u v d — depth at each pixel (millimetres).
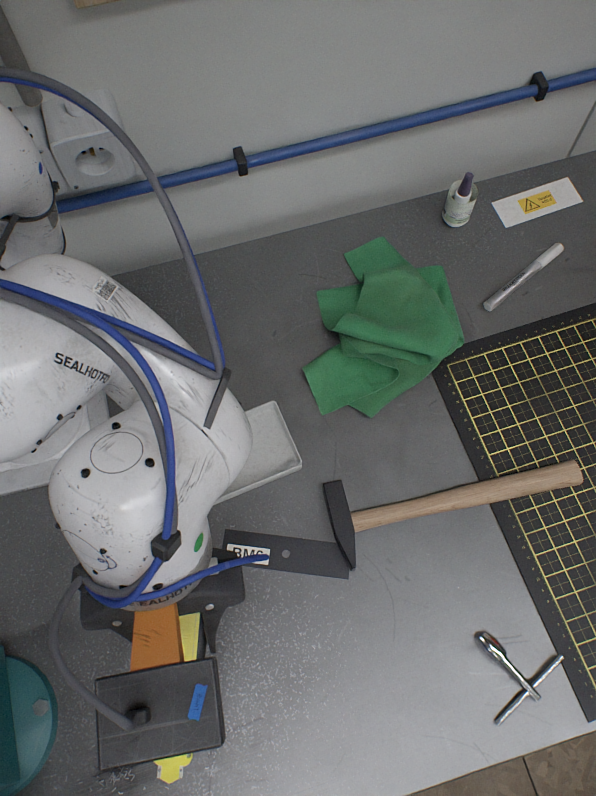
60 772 721
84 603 457
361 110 859
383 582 788
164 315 915
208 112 789
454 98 890
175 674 383
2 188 446
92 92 718
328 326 890
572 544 801
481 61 846
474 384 874
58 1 626
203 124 803
